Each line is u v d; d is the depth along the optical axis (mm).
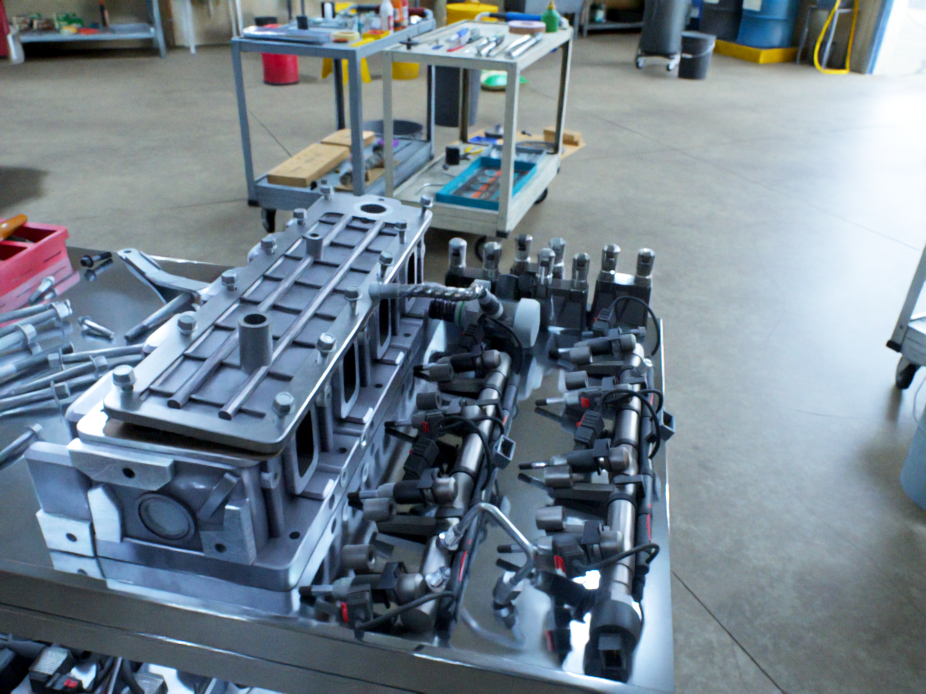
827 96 6594
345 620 518
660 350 927
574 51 8240
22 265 1025
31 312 943
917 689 1555
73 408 623
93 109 5454
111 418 570
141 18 7584
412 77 6705
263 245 777
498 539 643
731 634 1659
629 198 4128
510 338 887
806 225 3850
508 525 564
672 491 2061
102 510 581
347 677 525
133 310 975
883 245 3647
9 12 7107
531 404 818
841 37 7795
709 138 5263
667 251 3504
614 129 5399
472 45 3167
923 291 3211
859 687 1555
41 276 1053
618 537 586
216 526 568
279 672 538
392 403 812
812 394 2498
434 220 3235
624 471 681
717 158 4844
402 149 3930
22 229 1100
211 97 5882
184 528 575
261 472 568
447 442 757
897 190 4386
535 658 543
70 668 1108
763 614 1709
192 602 527
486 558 624
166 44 7788
